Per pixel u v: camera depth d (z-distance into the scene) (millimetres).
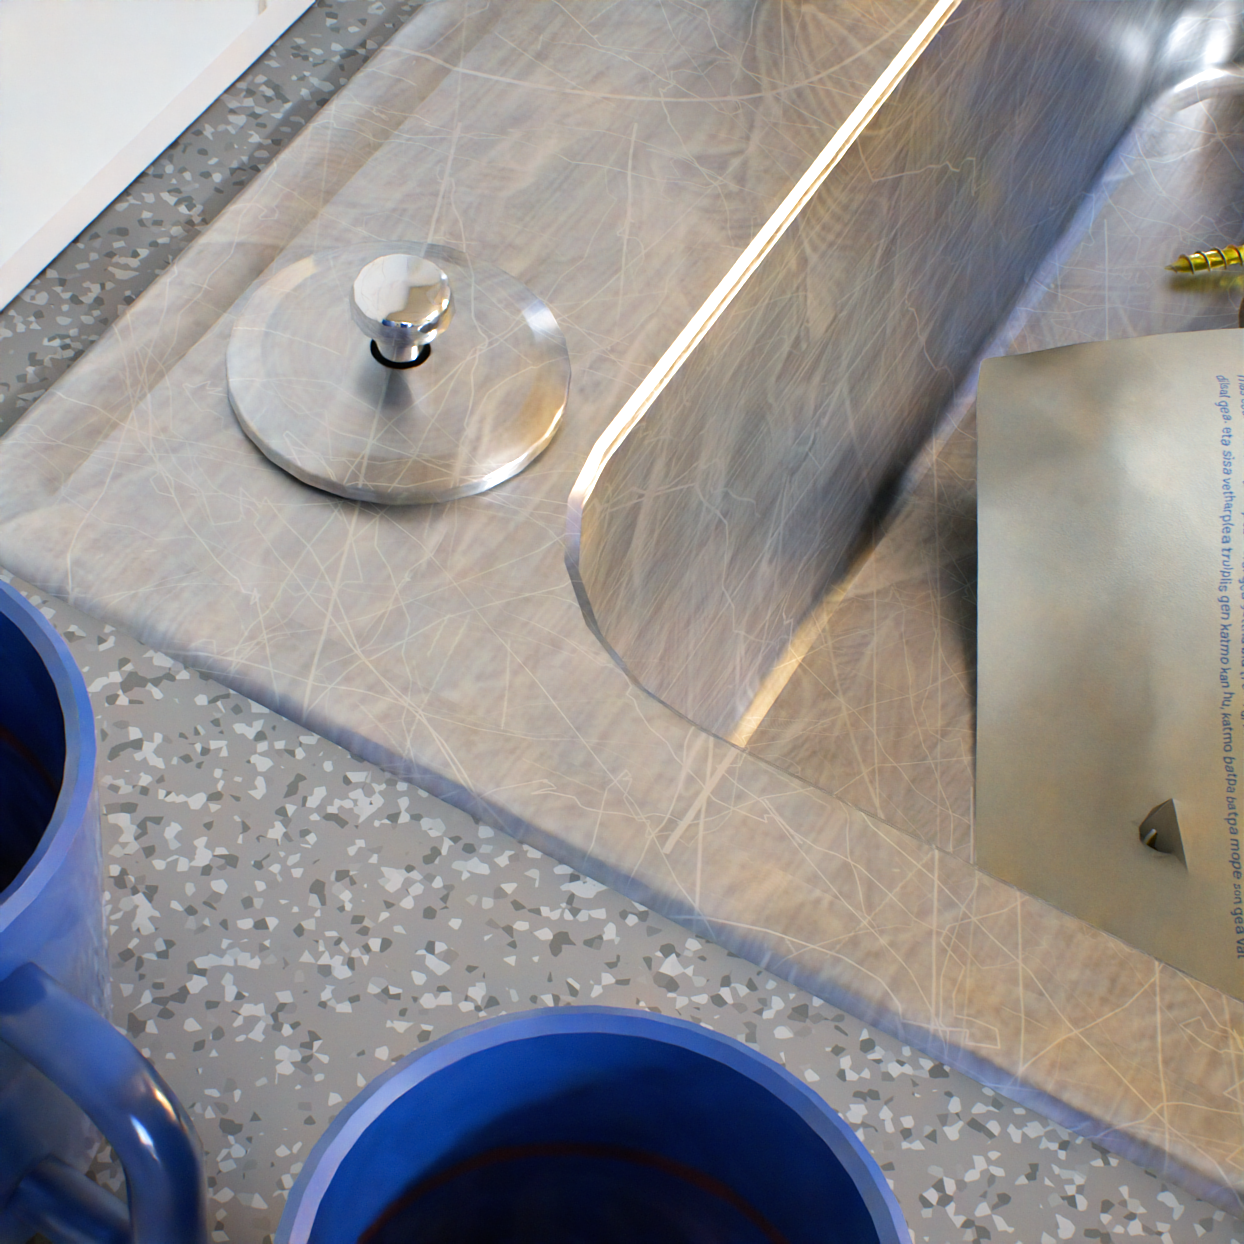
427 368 540
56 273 562
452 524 528
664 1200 389
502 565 523
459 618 514
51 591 512
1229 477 727
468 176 586
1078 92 787
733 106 607
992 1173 457
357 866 482
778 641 730
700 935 480
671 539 606
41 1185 412
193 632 505
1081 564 730
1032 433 741
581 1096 371
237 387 537
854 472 731
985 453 744
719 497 627
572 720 503
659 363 559
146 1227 377
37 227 559
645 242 579
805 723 722
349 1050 460
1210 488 726
